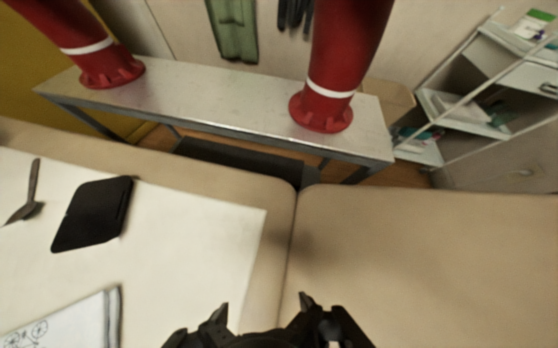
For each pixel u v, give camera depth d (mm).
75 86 395
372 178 1068
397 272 155
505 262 127
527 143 646
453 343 116
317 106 319
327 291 170
